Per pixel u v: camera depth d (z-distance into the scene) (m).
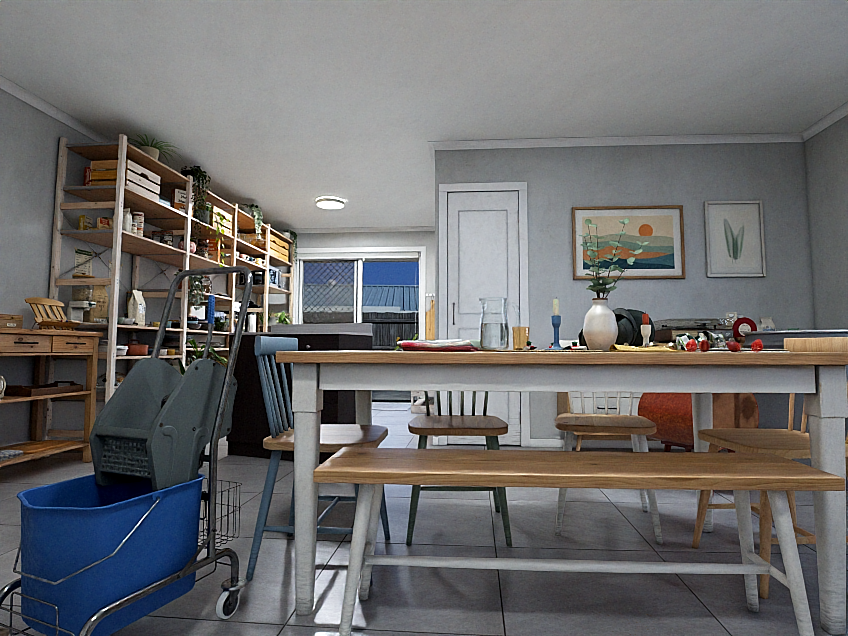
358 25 2.574
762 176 3.852
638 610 1.417
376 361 1.373
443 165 4.067
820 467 1.311
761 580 1.488
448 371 1.400
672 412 2.582
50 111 3.428
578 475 1.208
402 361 1.367
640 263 3.869
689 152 3.912
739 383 1.333
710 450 1.844
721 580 1.597
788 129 3.748
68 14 2.459
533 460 1.369
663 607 1.432
